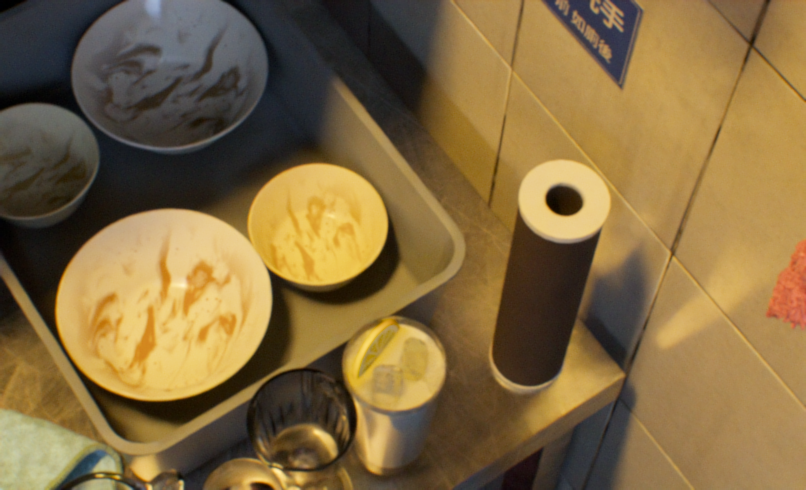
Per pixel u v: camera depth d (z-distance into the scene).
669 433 1.299
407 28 1.357
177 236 1.252
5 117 1.302
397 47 1.399
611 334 1.302
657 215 1.125
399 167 1.227
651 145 1.082
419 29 1.335
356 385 1.099
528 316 1.147
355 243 1.301
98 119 1.293
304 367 1.137
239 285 1.244
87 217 1.315
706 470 1.271
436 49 1.325
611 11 1.035
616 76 1.073
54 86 1.375
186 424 1.107
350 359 1.109
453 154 1.409
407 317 1.213
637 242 1.175
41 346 1.254
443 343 1.272
